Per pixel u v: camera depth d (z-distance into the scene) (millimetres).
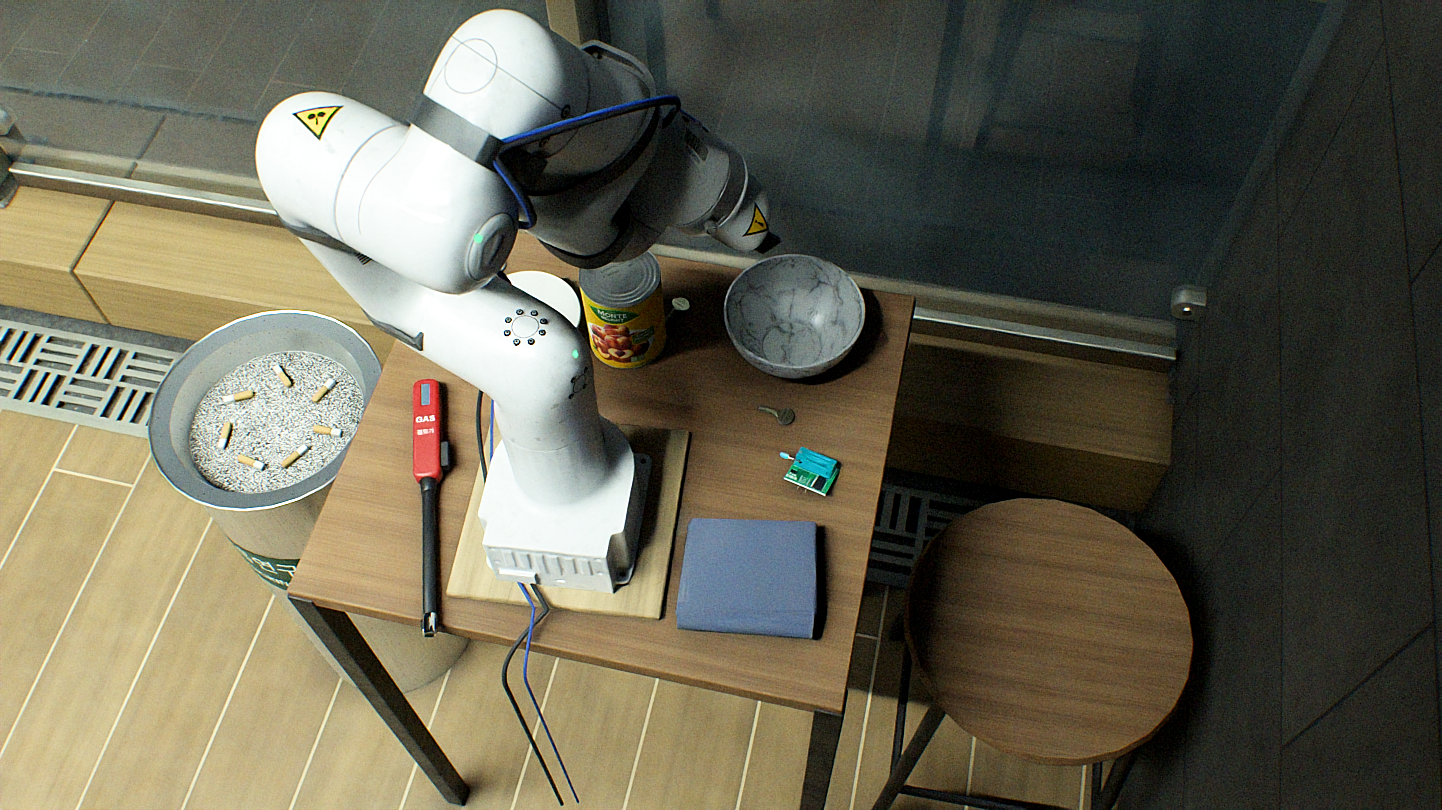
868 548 1099
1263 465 1317
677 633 1065
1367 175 1148
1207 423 1579
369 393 1352
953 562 1381
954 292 1913
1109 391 1808
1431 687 837
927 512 1913
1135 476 1788
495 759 1741
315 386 1400
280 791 1730
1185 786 1380
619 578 1078
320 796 1725
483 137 676
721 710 1764
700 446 1161
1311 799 1012
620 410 1186
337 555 1118
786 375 1143
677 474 1136
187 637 1858
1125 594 1352
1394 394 999
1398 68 1106
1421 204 1006
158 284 1991
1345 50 1270
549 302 1247
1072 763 1265
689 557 1073
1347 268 1162
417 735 1458
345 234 726
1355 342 1109
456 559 1100
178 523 1961
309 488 1291
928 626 1343
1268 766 1130
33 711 1805
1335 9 1325
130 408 2079
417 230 692
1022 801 1680
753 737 1742
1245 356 1461
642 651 1058
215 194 2027
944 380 1830
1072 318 1878
